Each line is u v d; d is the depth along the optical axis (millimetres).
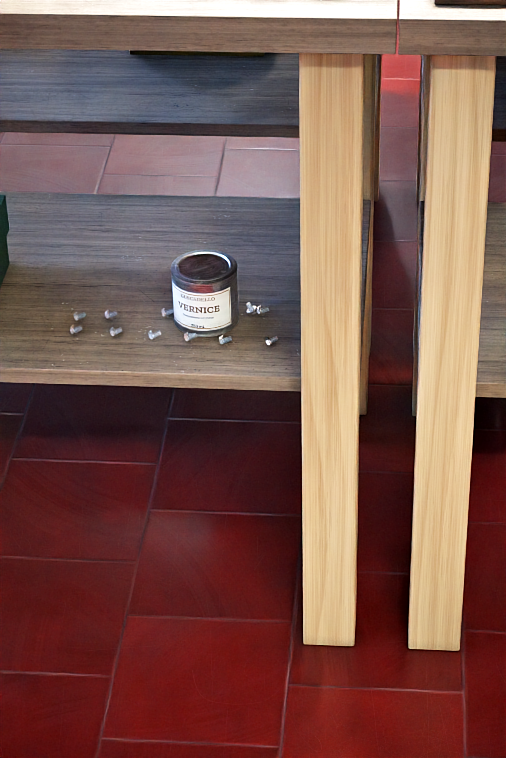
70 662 2042
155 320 2010
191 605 2117
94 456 2364
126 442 2388
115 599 2129
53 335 1989
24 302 2048
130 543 2214
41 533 2234
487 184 1691
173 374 1924
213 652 2050
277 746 1927
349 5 1585
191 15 1575
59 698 1994
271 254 2125
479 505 2261
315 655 2042
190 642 2065
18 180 3006
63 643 2068
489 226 2168
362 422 2413
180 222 2193
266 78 2528
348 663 2030
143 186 2979
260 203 2228
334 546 1966
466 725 1947
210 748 1927
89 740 1941
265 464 2341
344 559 1976
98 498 2290
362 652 2045
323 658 2038
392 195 2934
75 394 2483
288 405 2450
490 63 1619
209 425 2416
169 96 2487
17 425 2425
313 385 1843
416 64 3351
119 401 2467
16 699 1995
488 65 1620
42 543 2218
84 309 2033
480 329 1980
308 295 1779
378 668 2023
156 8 1589
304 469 1907
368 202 2224
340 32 1571
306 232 1738
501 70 2533
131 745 1933
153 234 2170
